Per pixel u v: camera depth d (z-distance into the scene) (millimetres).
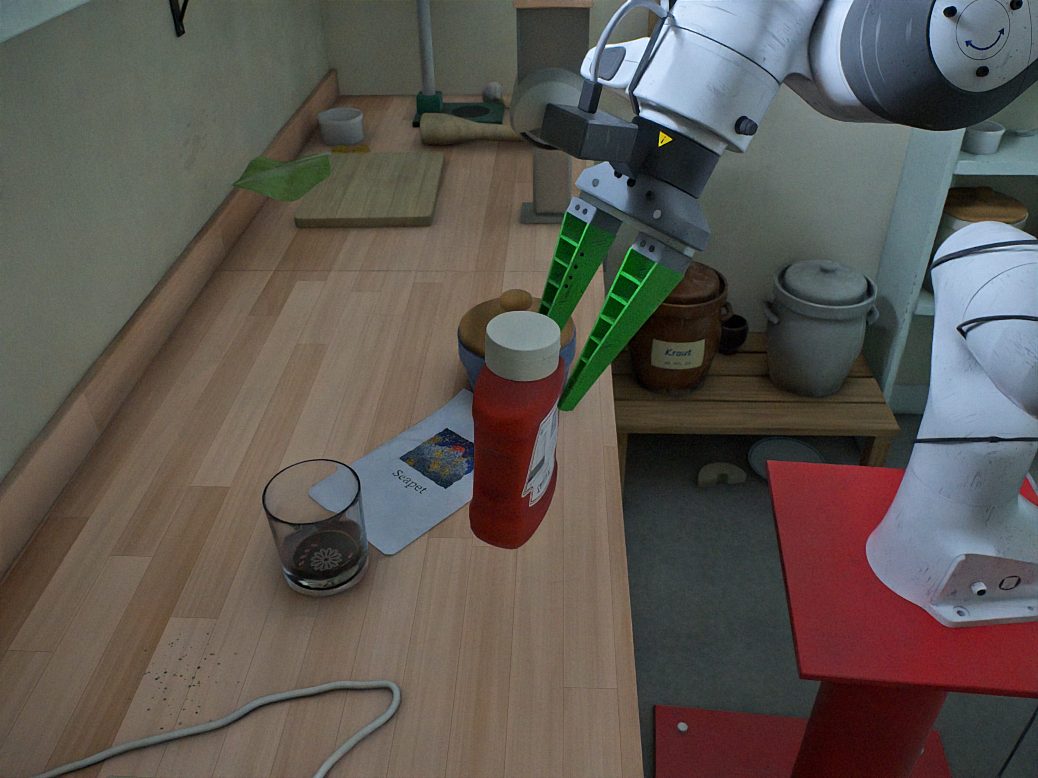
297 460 895
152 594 749
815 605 939
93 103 938
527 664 683
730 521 2047
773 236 2104
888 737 1067
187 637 710
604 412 953
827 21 511
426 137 1633
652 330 1919
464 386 999
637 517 2065
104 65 959
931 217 1827
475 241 1311
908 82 450
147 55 1061
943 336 846
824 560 992
